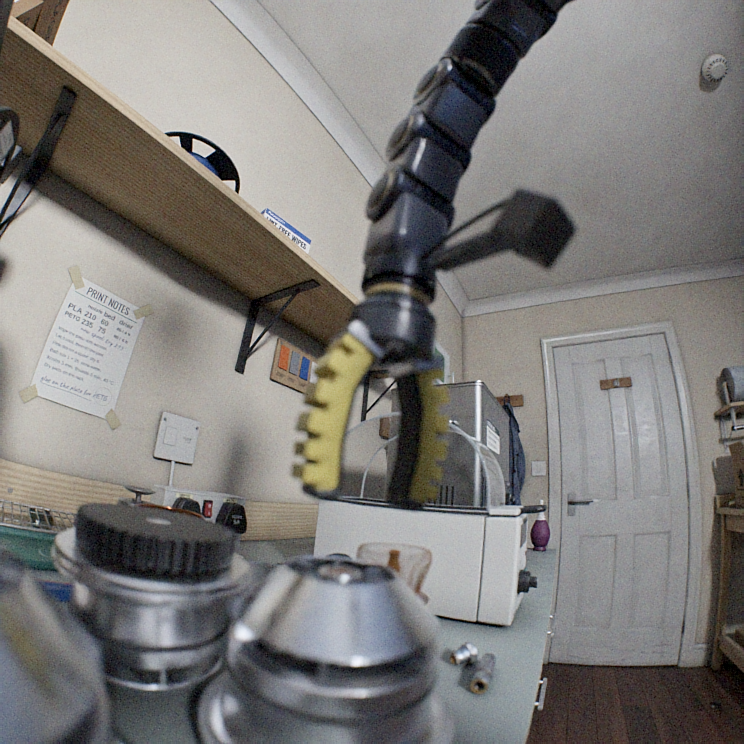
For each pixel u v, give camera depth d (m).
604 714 0.771
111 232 0.492
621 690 0.898
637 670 1.017
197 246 0.592
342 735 0.080
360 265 1.256
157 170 0.413
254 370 0.771
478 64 0.181
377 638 0.105
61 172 0.387
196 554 0.154
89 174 0.402
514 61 0.184
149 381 0.546
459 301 2.370
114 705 0.101
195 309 0.647
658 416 1.521
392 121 1.169
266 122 0.867
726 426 1.252
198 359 0.644
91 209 0.456
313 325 0.885
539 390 1.981
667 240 1.436
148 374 0.546
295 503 0.817
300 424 0.155
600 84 0.826
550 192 1.374
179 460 0.565
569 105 0.947
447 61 0.186
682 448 1.377
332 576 0.139
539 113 1.016
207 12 0.646
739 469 0.988
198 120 0.656
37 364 0.376
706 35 0.491
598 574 1.403
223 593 0.149
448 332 2.124
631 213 1.351
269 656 0.122
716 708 0.535
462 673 0.199
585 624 1.323
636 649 1.098
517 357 2.136
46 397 0.383
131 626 0.117
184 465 0.583
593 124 0.988
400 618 0.117
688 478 1.302
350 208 1.243
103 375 0.469
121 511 0.176
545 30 0.170
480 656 0.226
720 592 0.936
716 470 1.218
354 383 0.159
